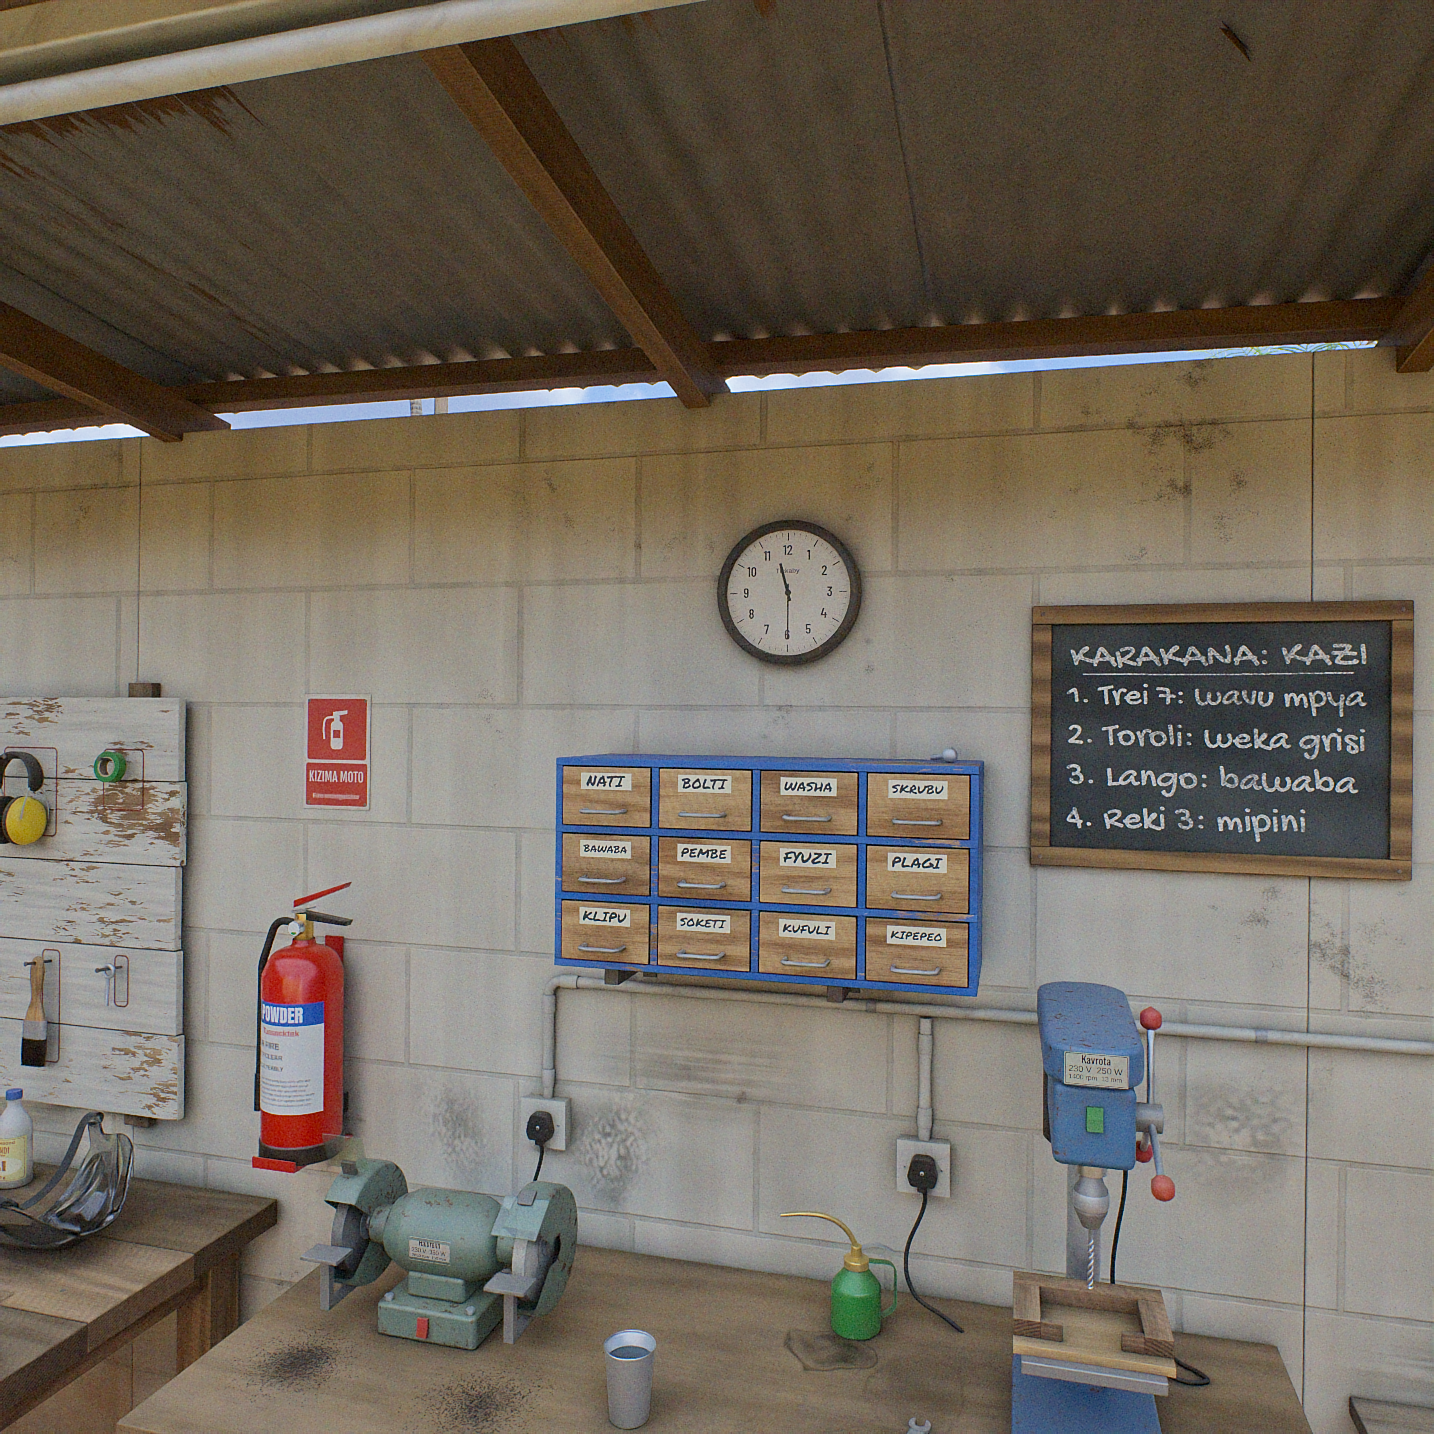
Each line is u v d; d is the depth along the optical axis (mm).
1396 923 1642
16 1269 1859
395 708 2099
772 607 1882
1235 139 1352
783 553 1877
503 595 2039
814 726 1881
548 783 2013
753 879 1661
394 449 2103
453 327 2017
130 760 2210
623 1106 1970
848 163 1461
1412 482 1639
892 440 1848
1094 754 1751
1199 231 1567
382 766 2106
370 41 742
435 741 2075
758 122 1376
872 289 1798
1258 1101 1691
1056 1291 1447
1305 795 1668
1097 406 1760
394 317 1978
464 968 2056
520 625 2030
